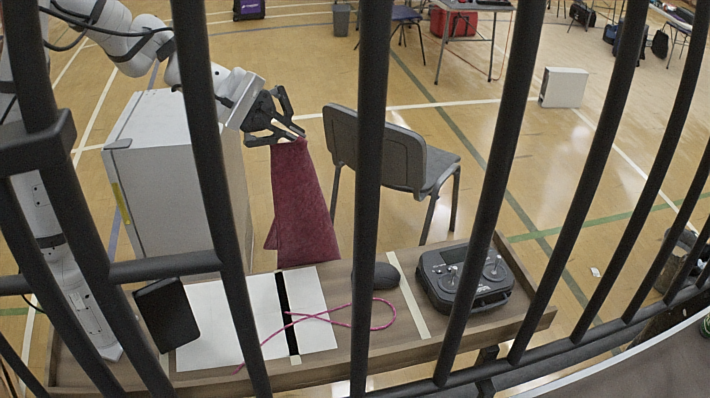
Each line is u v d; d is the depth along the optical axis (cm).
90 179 277.8
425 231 213.2
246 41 468.3
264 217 256.3
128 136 157.9
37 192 54.1
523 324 78.4
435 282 91.3
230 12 555.3
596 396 91.5
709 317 98.7
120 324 50.5
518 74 44.4
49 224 57.6
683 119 55.2
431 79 404.1
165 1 620.9
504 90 46.6
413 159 182.0
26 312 190.0
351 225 254.0
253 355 61.0
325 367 76.1
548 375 183.5
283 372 74.4
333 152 208.7
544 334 200.6
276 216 90.9
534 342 197.3
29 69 30.1
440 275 92.7
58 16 43.9
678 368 94.5
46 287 44.6
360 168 47.0
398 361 80.8
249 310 55.8
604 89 420.6
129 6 617.8
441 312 89.9
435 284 90.8
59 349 76.9
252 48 452.0
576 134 343.8
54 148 34.4
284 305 91.0
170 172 160.3
